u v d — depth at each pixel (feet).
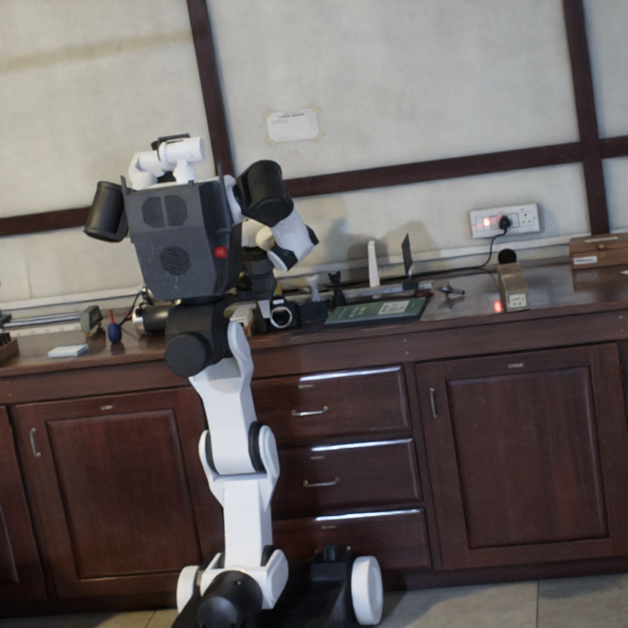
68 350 14.563
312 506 14.325
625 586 13.900
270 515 13.534
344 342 13.892
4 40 16.110
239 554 13.177
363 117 15.671
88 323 15.285
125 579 14.860
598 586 13.997
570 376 13.562
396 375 13.844
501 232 15.557
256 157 15.974
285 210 12.277
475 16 15.210
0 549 15.010
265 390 14.096
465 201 15.716
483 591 14.305
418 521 14.178
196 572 14.258
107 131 16.177
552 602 13.817
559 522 13.936
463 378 13.751
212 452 13.157
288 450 14.233
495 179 15.604
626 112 15.200
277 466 13.366
